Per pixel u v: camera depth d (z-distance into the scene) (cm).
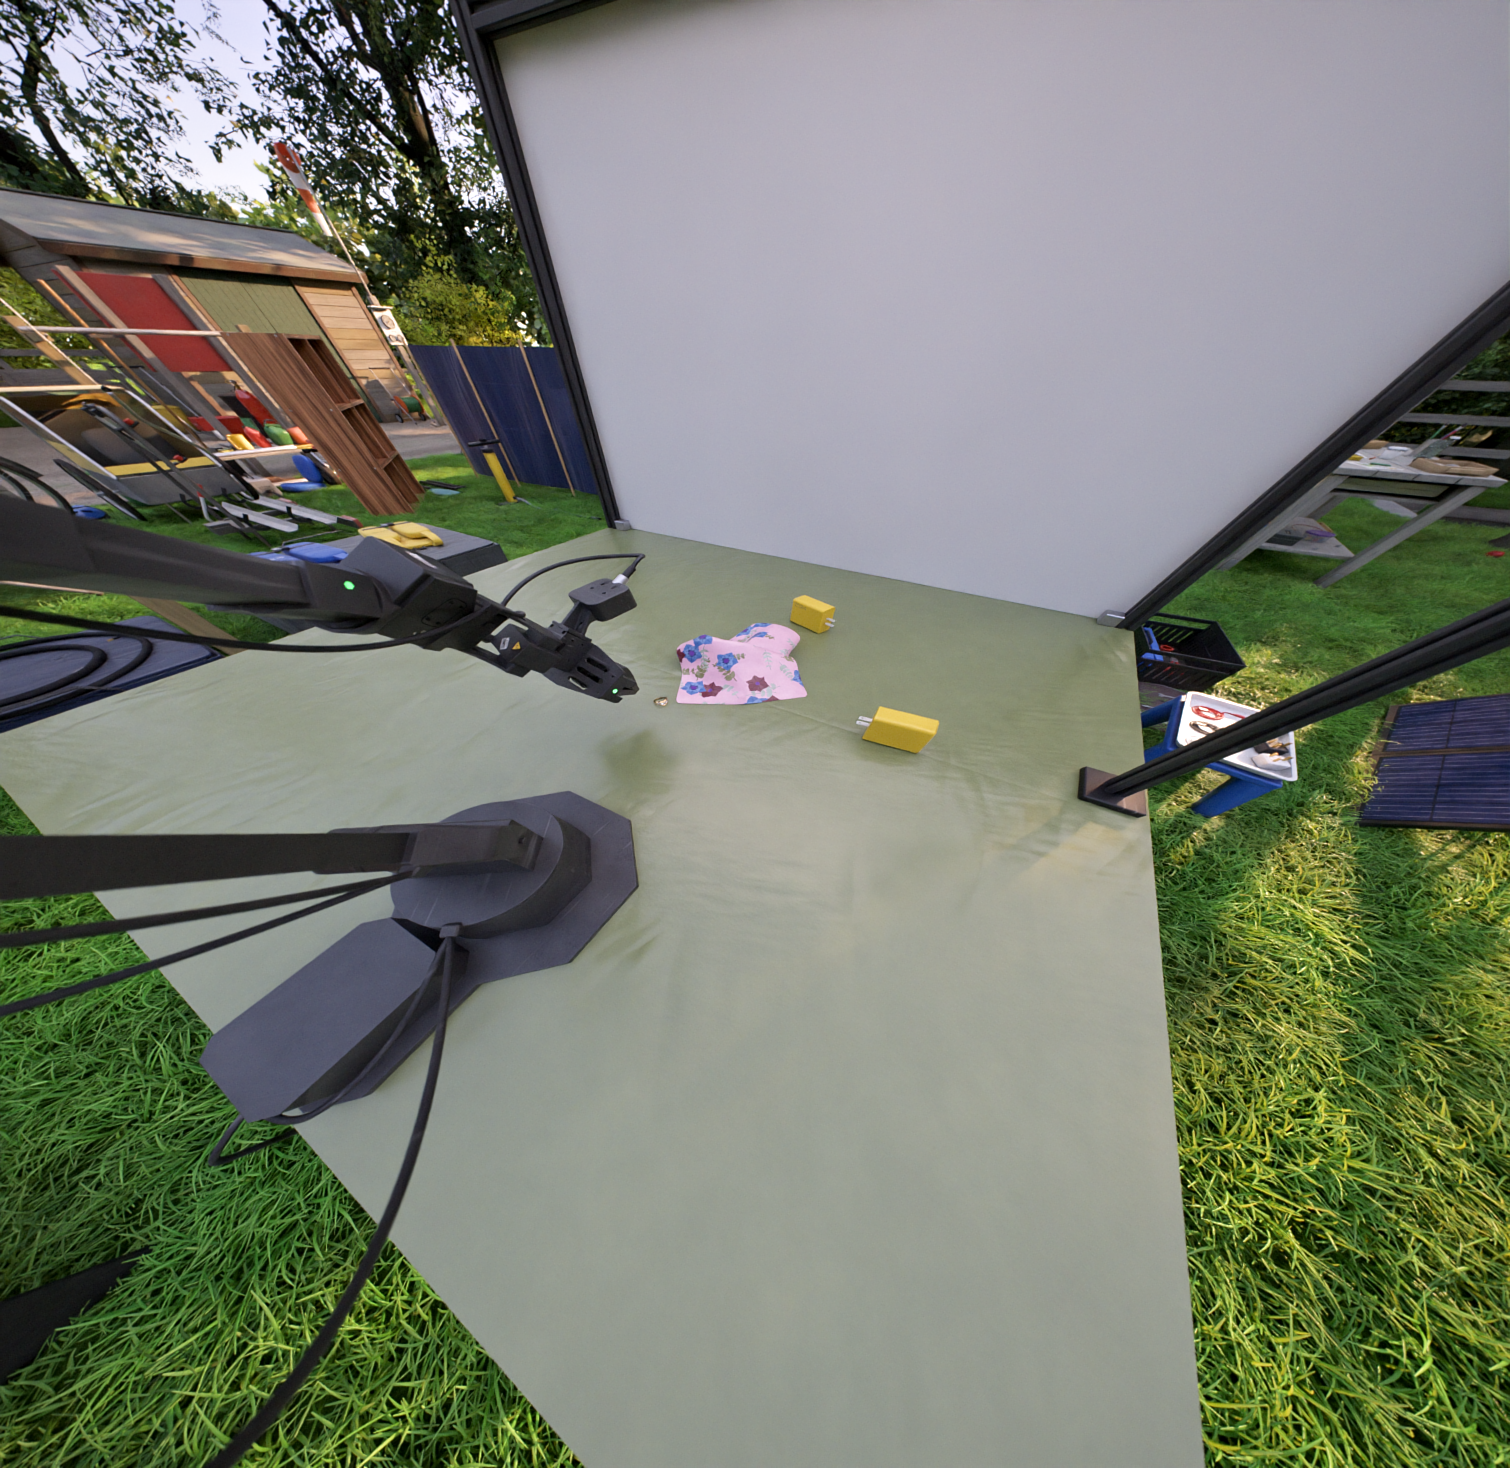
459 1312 20.2
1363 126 33.9
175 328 335.3
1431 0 29.7
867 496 75.4
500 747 48.7
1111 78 36.8
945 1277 21.2
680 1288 20.8
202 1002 29.5
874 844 39.8
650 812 42.2
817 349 61.4
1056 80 37.9
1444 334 39.4
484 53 51.0
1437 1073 75.7
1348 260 38.6
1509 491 421.1
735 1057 27.6
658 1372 19.1
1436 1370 53.6
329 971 27.0
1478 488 190.3
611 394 81.4
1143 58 35.5
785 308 59.3
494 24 48.4
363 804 42.5
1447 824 105.0
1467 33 30.0
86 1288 55.6
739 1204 22.9
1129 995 30.6
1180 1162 67.5
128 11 679.7
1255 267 40.9
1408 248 37.0
